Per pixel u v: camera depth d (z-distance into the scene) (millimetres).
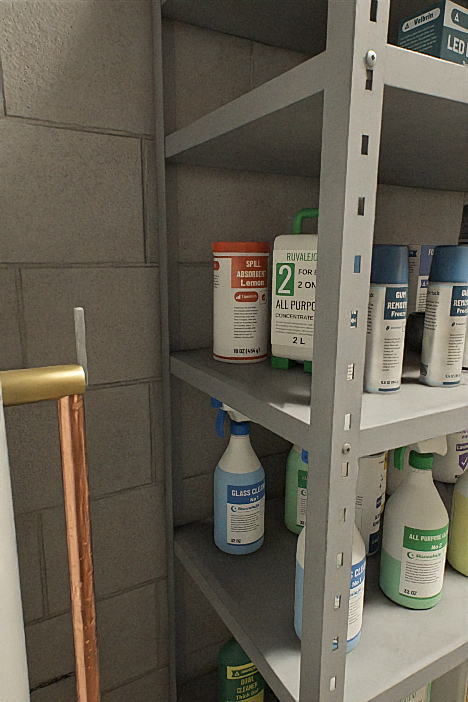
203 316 894
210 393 705
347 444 479
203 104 819
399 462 702
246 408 616
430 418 542
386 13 407
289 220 947
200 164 812
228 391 655
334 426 468
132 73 754
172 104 786
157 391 876
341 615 526
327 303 456
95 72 728
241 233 900
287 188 931
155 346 858
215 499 861
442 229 1166
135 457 880
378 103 420
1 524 316
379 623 703
